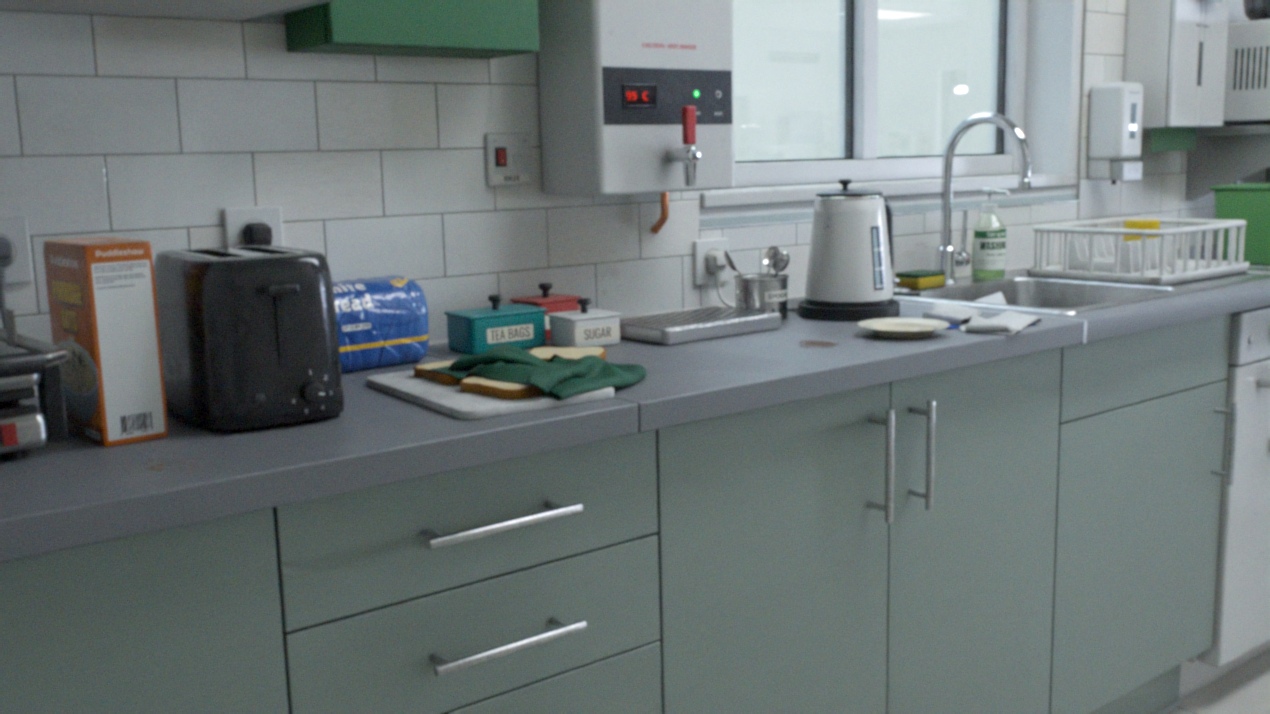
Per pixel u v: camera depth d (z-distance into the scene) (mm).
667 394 1512
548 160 2035
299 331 1364
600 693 1533
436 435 1317
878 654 1875
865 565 1830
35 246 1590
